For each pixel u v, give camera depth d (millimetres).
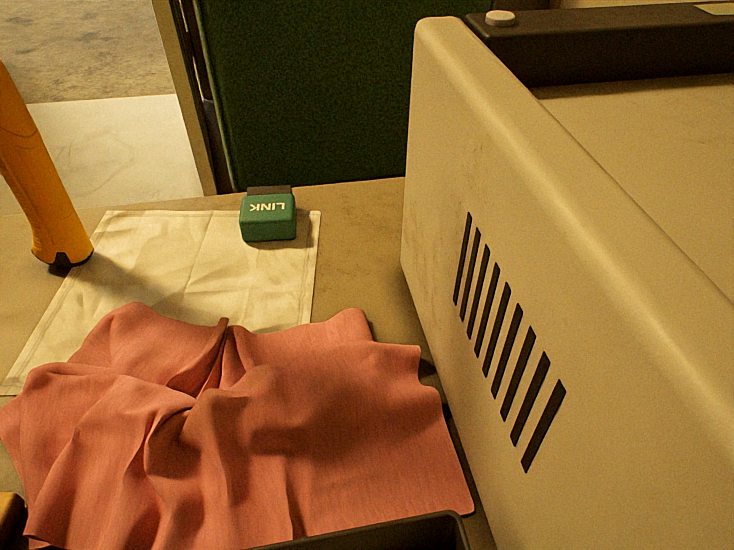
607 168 228
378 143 811
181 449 296
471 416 273
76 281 412
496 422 236
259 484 292
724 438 105
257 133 753
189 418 288
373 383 311
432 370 354
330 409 300
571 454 168
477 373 254
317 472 296
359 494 289
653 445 126
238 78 702
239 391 307
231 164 780
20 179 360
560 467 177
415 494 289
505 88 218
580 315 152
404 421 314
